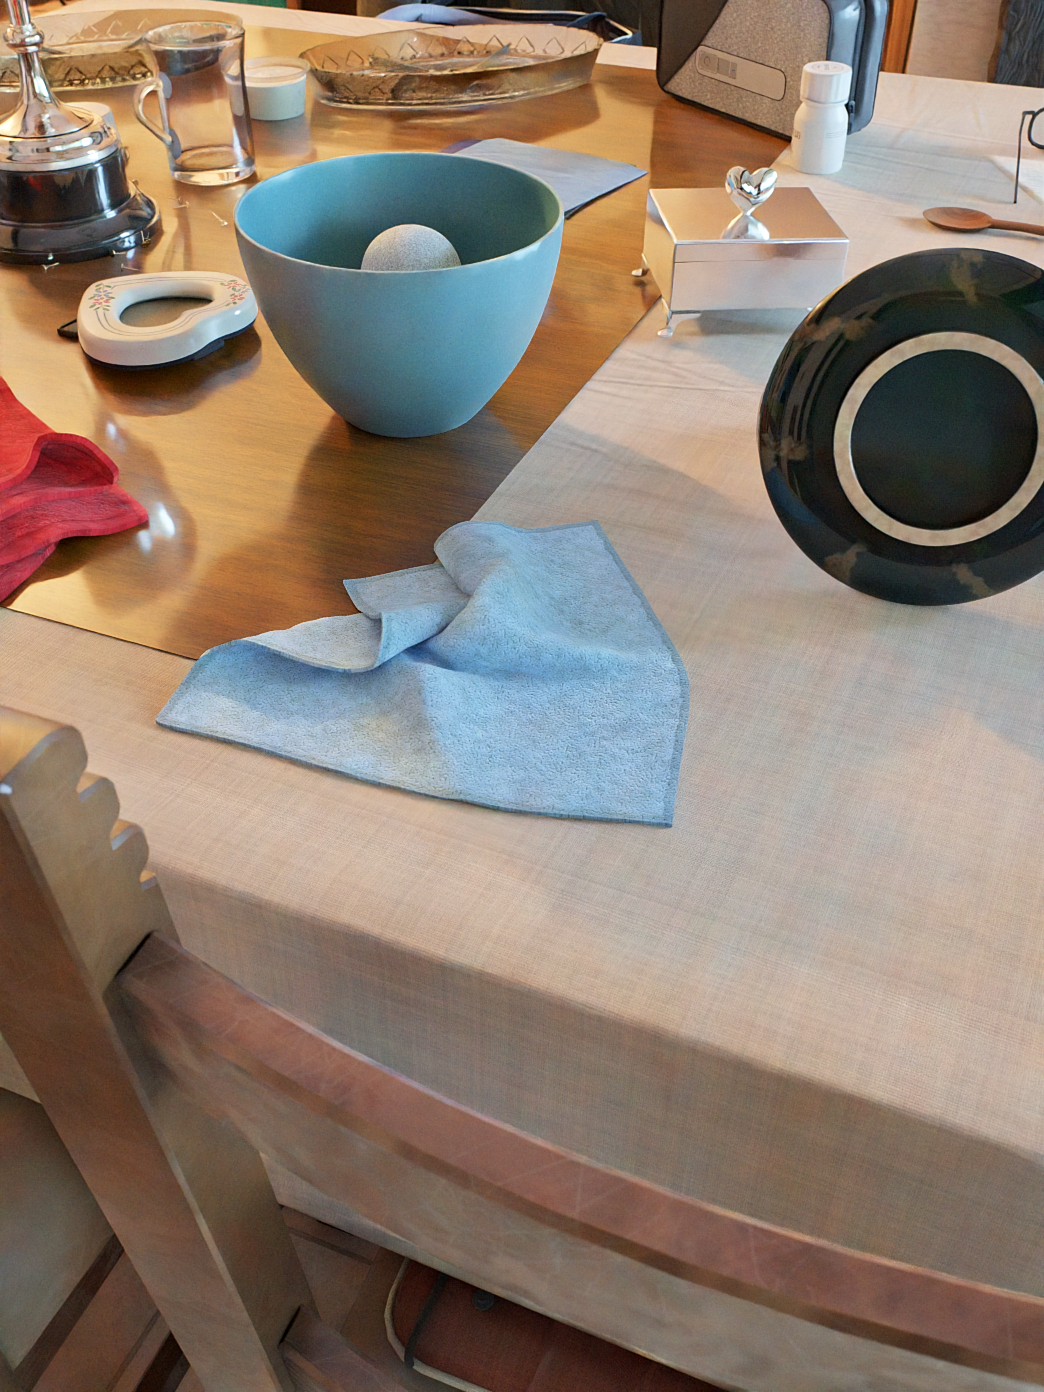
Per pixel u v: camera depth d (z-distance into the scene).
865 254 1.040
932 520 0.662
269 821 0.570
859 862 0.553
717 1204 0.541
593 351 0.911
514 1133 0.336
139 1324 1.193
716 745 0.609
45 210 1.020
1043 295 0.623
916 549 0.668
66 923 0.349
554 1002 0.503
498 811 0.577
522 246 0.839
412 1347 0.677
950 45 2.267
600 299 0.975
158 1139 0.425
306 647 0.641
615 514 0.757
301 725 0.616
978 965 0.512
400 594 0.691
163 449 0.812
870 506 0.657
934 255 0.629
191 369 0.893
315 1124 0.351
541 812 0.573
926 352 0.630
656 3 1.815
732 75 1.262
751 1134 0.506
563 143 1.238
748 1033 0.486
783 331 0.936
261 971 0.571
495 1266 0.353
